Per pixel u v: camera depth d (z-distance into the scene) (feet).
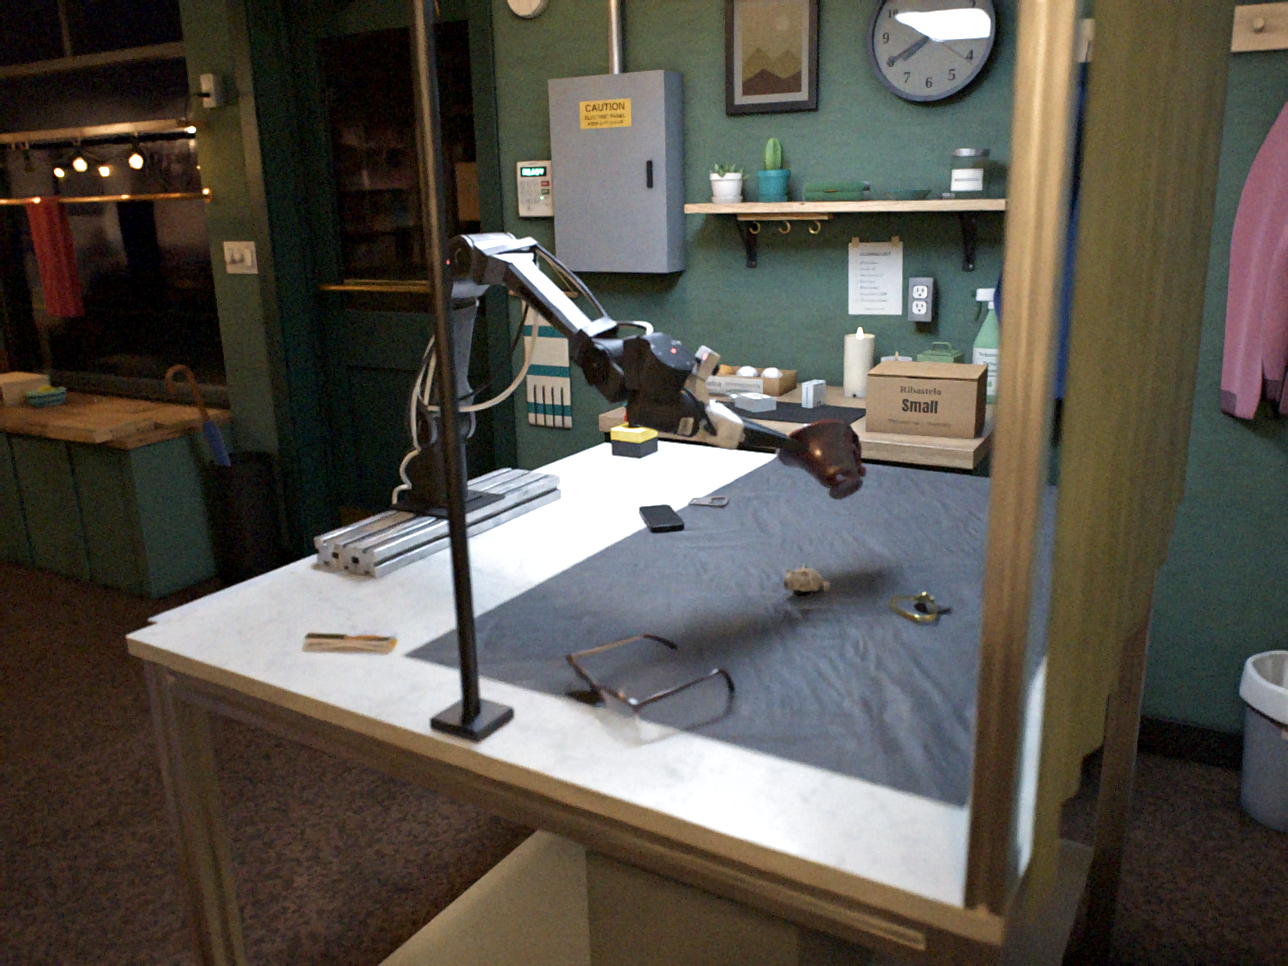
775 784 3.004
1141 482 3.727
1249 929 6.550
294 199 12.234
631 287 9.944
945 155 8.290
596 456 6.762
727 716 3.393
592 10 9.443
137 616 11.994
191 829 4.298
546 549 5.029
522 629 4.109
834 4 8.416
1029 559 2.190
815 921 2.745
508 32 9.913
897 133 8.426
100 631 11.596
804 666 3.731
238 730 9.360
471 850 7.570
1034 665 3.692
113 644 11.246
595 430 10.540
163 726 4.231
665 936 4.697
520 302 10.601
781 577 4.587
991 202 7.653
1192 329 4.713
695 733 3.292
